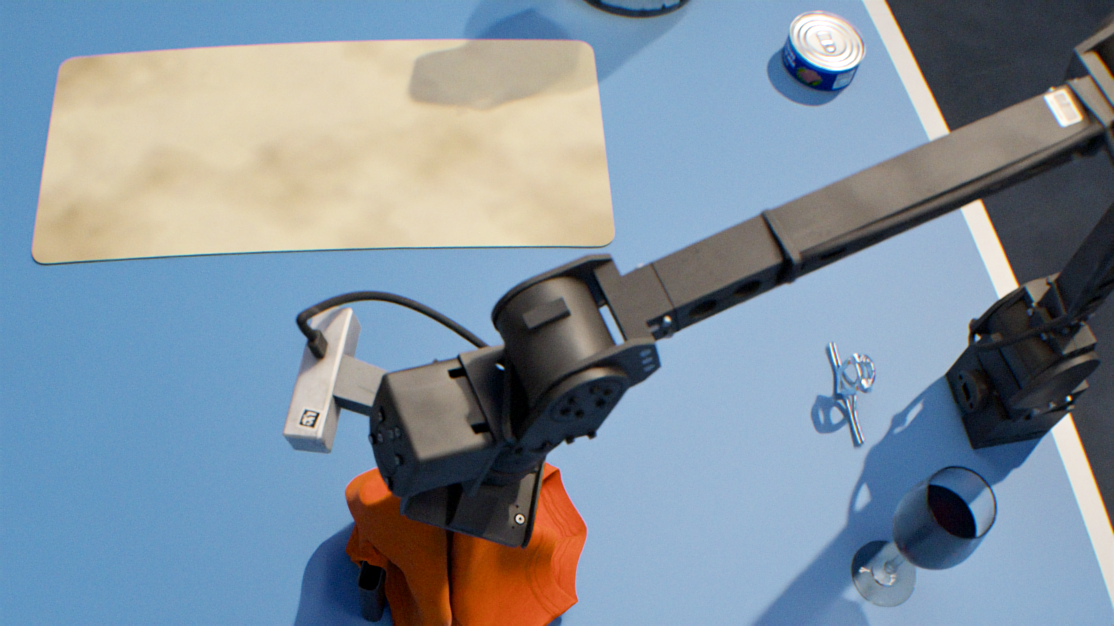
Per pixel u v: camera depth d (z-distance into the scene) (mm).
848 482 1096
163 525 1079
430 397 696
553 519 1081
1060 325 910
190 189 1176
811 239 627
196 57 1225
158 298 1143
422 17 1244
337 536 1077
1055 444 1112
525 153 1190
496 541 817
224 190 1175
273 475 1092
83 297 1144
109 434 1103
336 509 1084
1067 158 619
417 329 1134
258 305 1141
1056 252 2215
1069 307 887
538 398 655
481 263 1155
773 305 1147
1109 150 592
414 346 1129
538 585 1020
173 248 1156
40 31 1241
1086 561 1077
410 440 685
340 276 1150
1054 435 1117
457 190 1176
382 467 740
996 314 971
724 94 1220
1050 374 937
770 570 1071
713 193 1183
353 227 1163
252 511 1083
